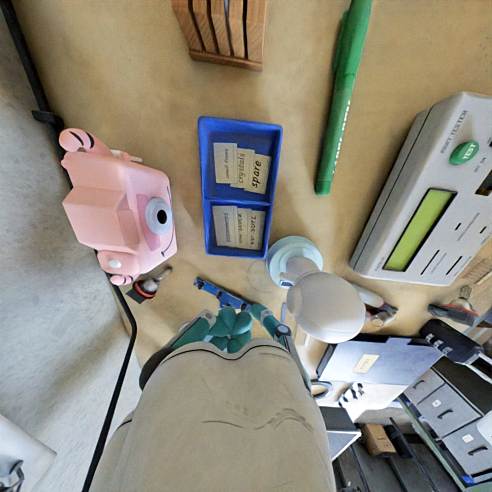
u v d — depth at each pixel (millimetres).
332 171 127
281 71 111
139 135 128
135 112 122
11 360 122
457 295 203
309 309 82
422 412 1105
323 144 127
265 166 134
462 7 98
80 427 186
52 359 149
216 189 144
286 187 146
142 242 115
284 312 216
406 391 1222
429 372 1091
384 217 134
